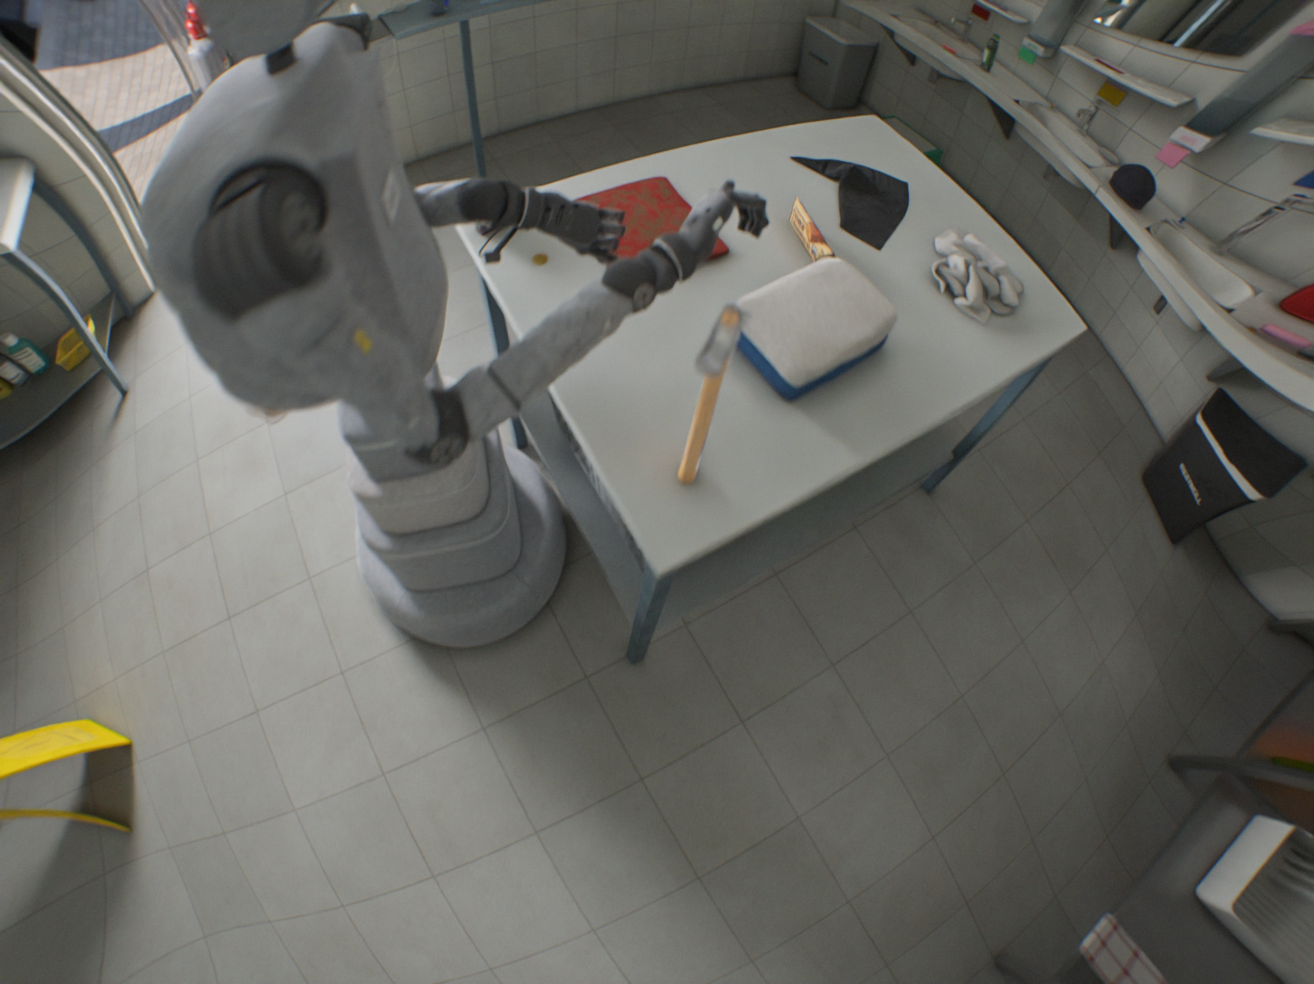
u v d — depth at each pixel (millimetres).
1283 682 1573
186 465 1837
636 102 2778
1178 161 1386
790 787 1502
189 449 1864
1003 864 1362
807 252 1130
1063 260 2287
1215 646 1632
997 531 1838
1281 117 1284
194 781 1393
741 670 1637
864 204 1207
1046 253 2373
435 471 1168
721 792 1496
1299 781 1149
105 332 1840
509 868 1391
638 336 1021
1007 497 1893
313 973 1165
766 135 1308
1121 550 1819
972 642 1678
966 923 1281
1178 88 1390
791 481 915
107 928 1142
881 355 1028
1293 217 1318
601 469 914
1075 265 2227
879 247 1151
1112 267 1993
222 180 427
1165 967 1056
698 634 1677
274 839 1358
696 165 1235
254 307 454
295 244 435
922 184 1273
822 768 1524
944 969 1211
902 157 1320
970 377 1021
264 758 1460
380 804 1440
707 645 1664
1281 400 1465
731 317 615
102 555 1669
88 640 1525
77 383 1732
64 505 1736
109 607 1592
